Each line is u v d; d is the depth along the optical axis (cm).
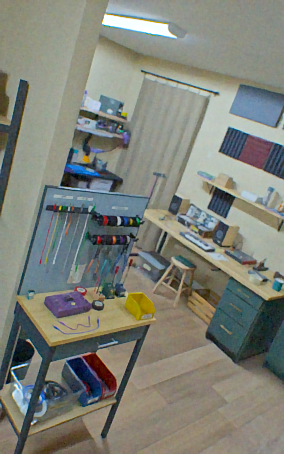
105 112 500.9
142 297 213.1
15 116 178.7
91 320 186.3
